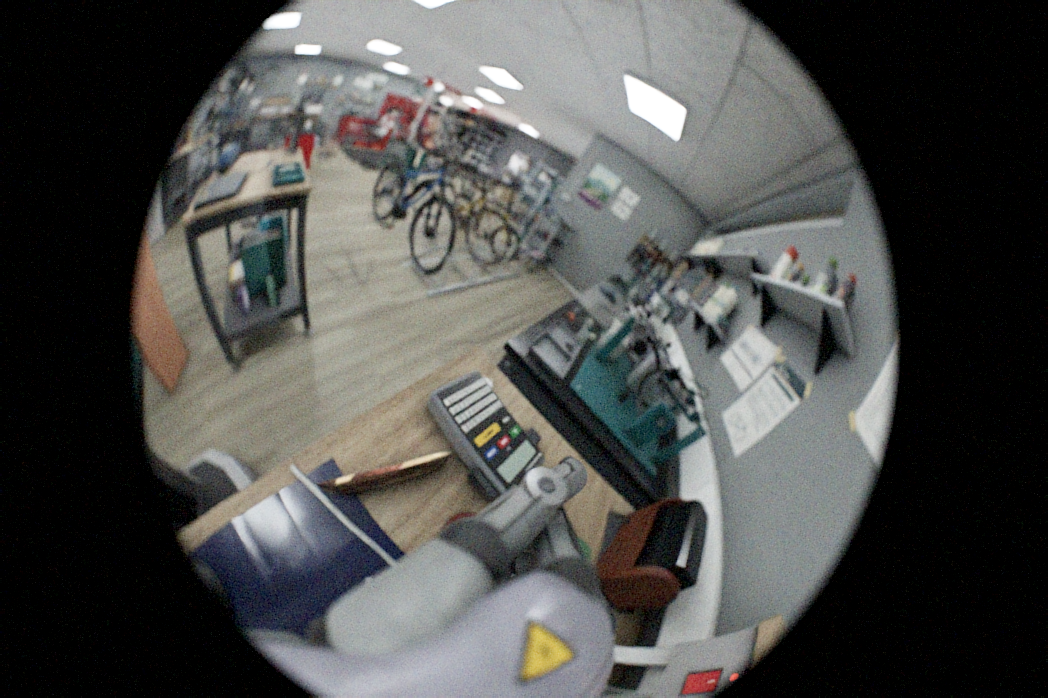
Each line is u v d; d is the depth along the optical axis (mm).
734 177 1009
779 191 561
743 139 561
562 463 89
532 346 612
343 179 2498
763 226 955
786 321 383
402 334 1493
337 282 1398
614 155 2776
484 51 1486
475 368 466
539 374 564
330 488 156
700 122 824
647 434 539
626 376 818
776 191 595
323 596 81
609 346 725
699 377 817
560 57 1144
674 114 952
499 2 481
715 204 1745
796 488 119
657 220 2819
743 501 249
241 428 465
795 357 292
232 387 505
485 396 368
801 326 295
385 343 1366
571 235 3682
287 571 71
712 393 657
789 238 442
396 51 1577
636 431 556
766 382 390
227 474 223
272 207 430
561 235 3777
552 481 72
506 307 2458
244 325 555
